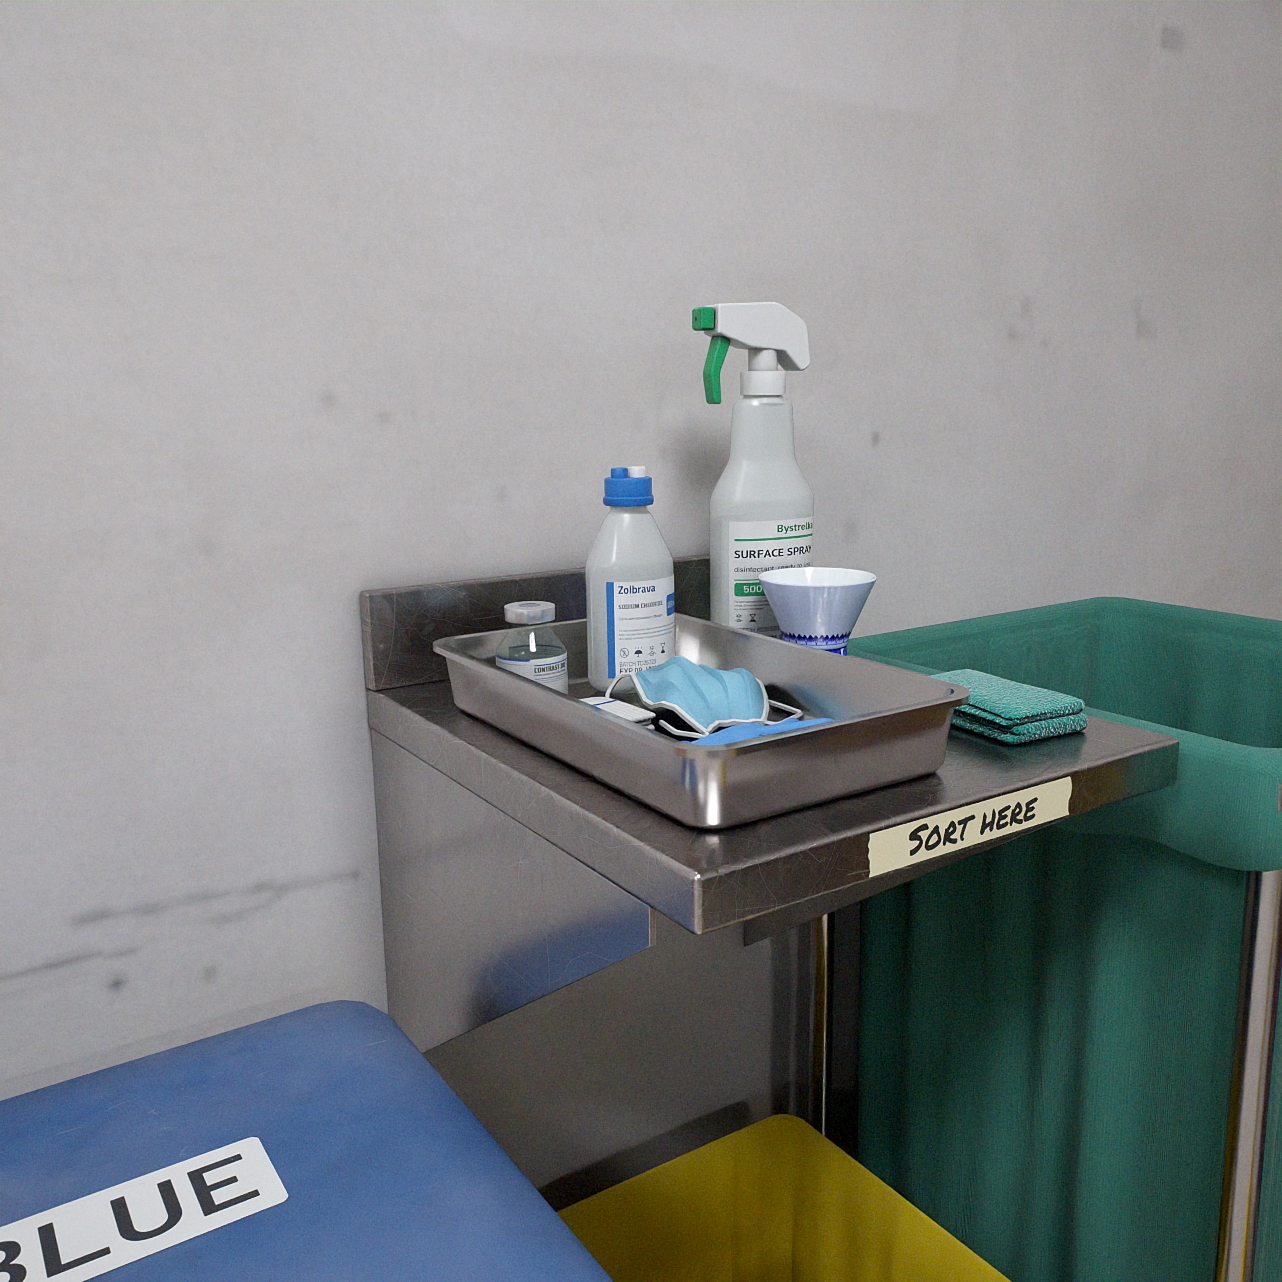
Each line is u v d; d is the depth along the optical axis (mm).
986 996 903
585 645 824
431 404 821
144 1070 686
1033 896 863
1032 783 612
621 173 872
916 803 578
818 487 1030
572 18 831
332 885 841
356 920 856
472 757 681
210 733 775
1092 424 1221
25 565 699
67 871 741
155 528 735
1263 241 1328
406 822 796
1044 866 844
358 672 824
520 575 870
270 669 790
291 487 777
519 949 664
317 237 760
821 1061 1047
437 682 838
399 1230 547
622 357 899
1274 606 1473
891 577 1098
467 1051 927
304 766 814
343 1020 735
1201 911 735
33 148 668
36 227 674
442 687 824
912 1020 963
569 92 839
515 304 843
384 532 817
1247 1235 719
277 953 827
